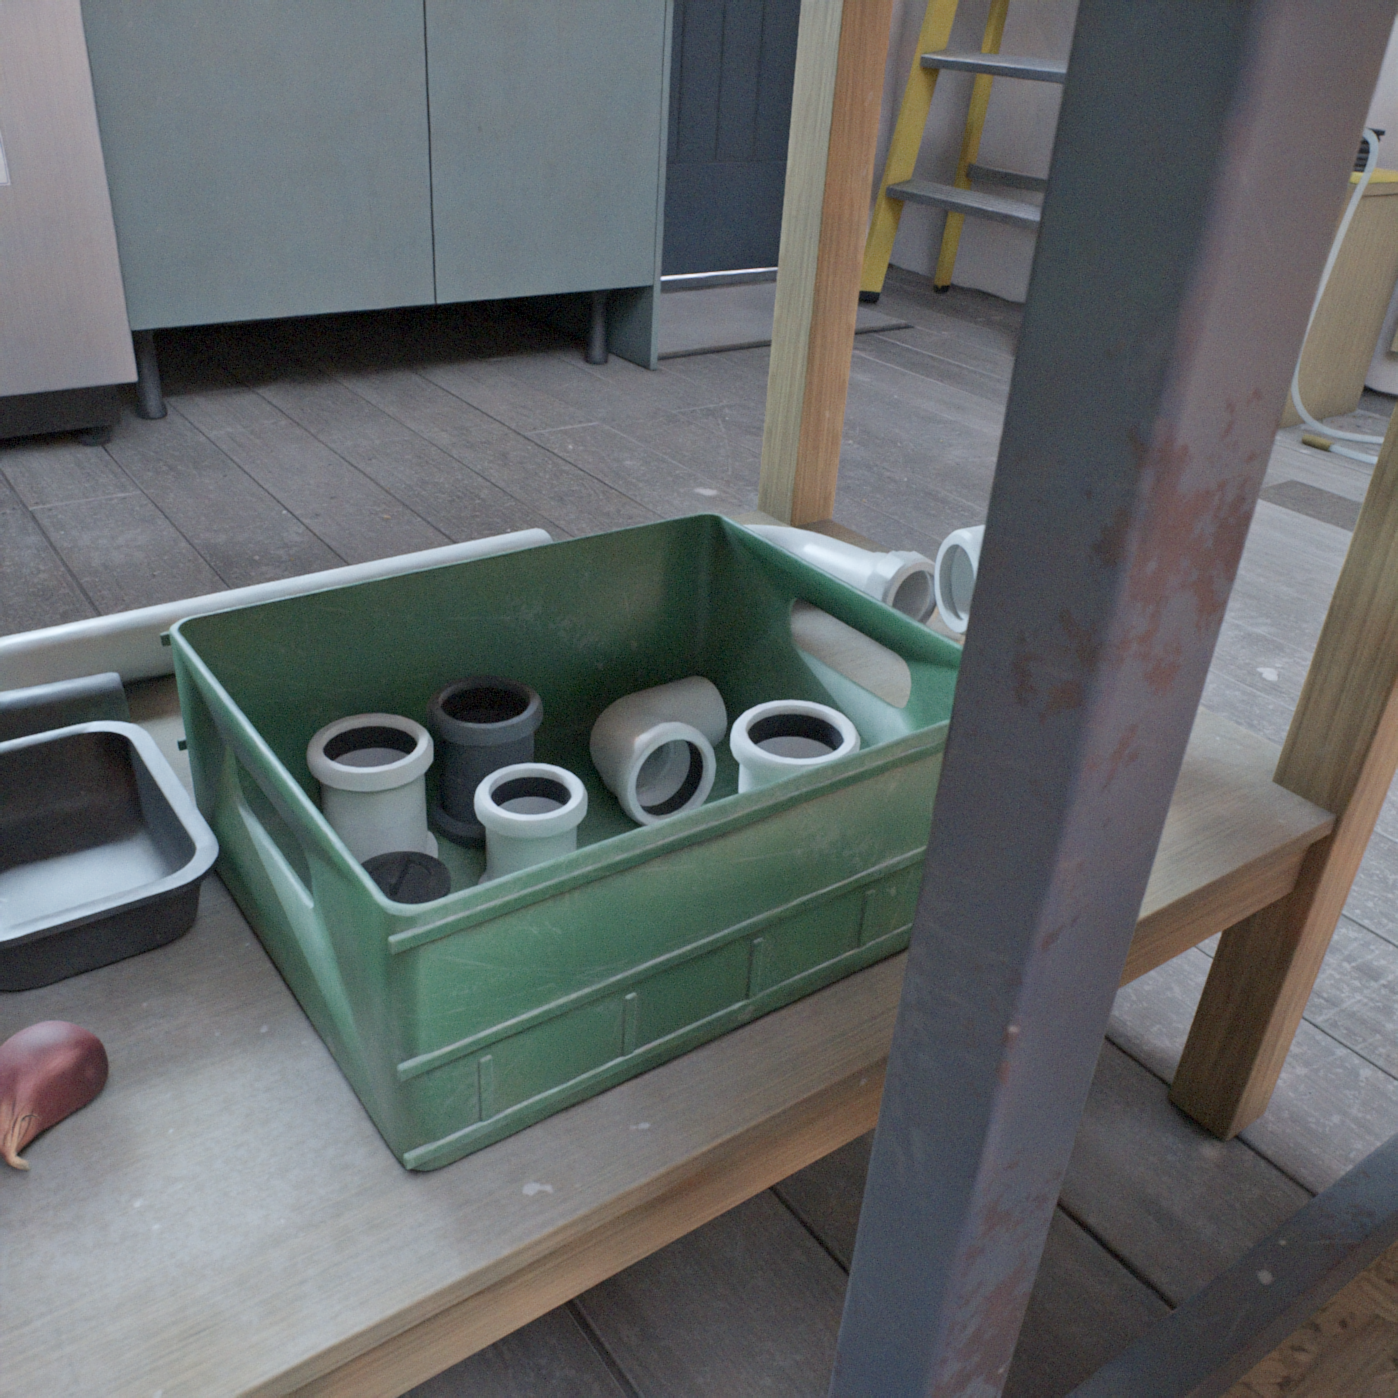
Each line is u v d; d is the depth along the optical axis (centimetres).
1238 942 77.8
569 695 71.4
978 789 22.2
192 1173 45.6
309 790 64.1
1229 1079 80.9
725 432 205.5
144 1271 42.2
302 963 50.5
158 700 73.9
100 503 164.7
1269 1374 42.2
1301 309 18.1
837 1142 55.2
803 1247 73.9
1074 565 19.4
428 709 60.6
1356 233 213.3
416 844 59.1
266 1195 45.0
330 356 230.7
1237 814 70.1
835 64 87.2
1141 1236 75.9
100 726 63.6
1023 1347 69.2
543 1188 46.0
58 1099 46.1
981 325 283.2
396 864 54.6
